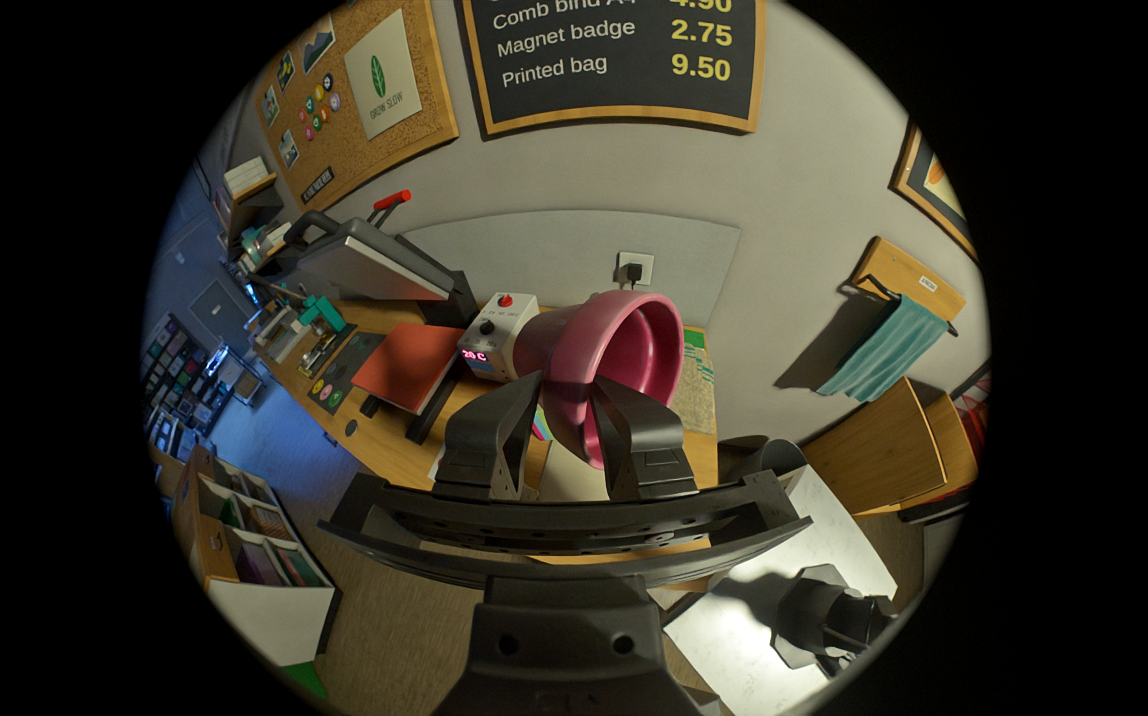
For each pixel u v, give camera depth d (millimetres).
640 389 232
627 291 146
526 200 480
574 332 133
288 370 721
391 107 280
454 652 604
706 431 394
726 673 139
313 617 450
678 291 545
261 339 966
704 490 61
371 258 260
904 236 161
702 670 155
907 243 163
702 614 223
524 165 411
